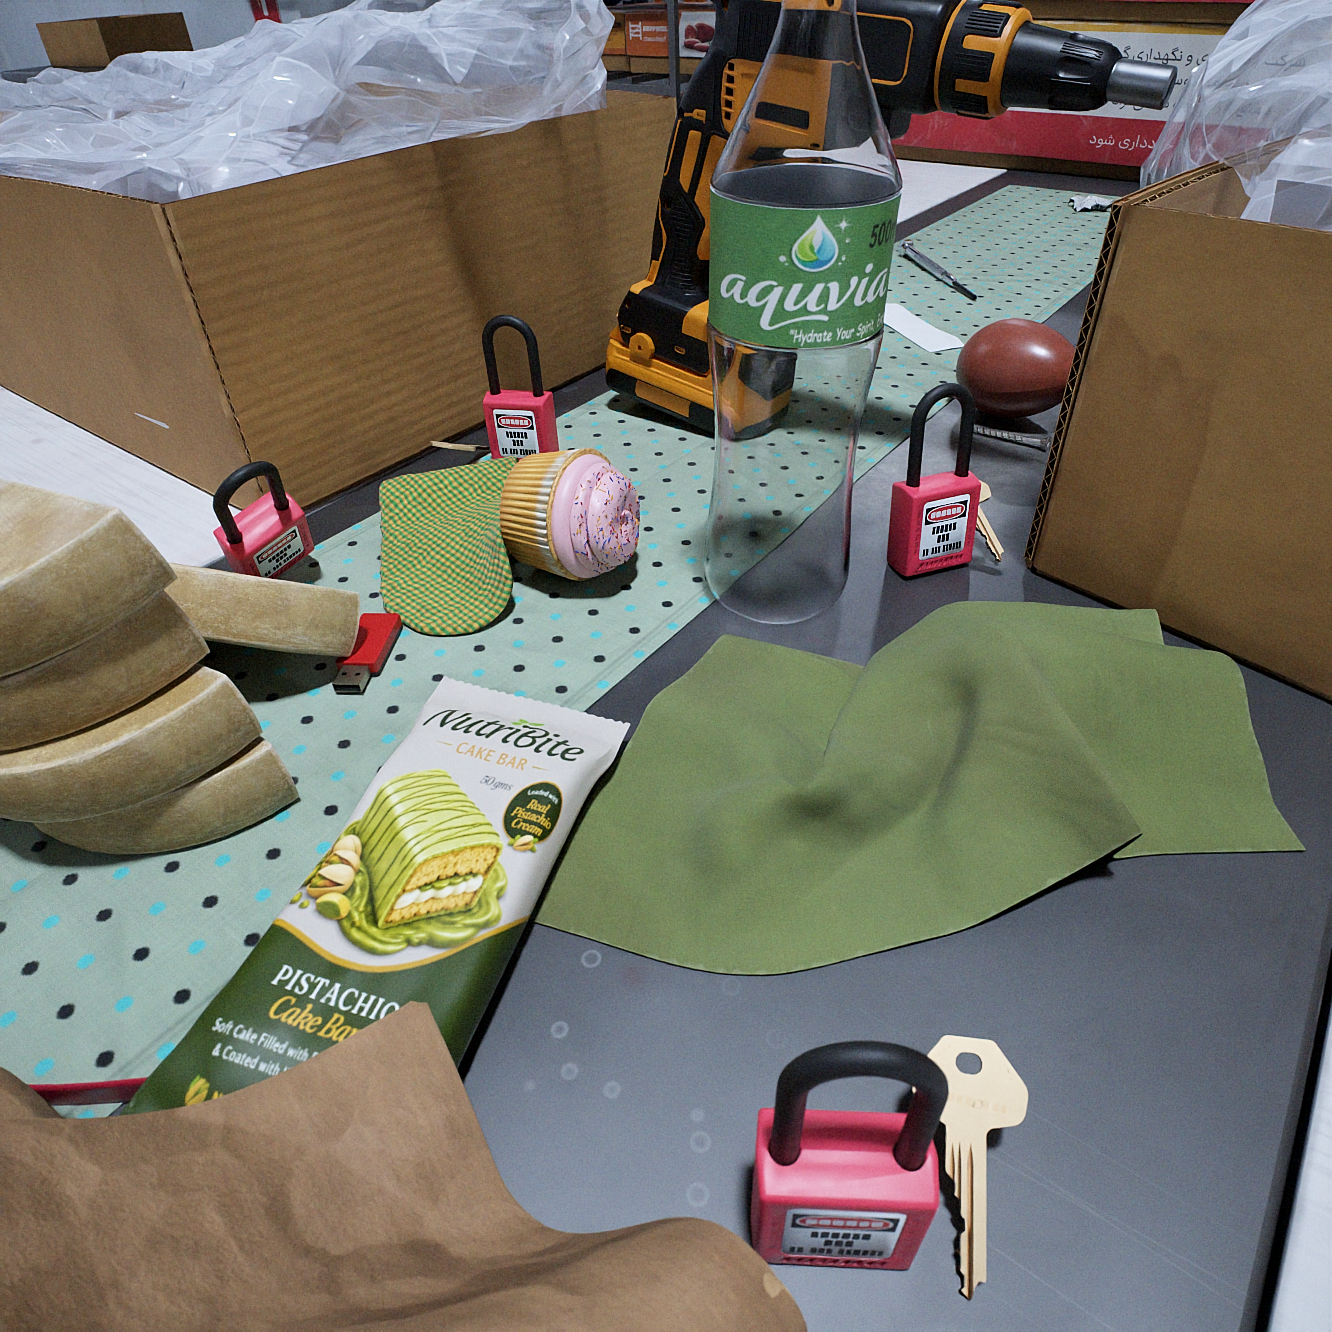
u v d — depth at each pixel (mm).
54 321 519
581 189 561
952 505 402
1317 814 299
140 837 293
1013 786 288
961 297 742
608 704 357
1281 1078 231
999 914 274
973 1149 206
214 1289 157
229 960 270
